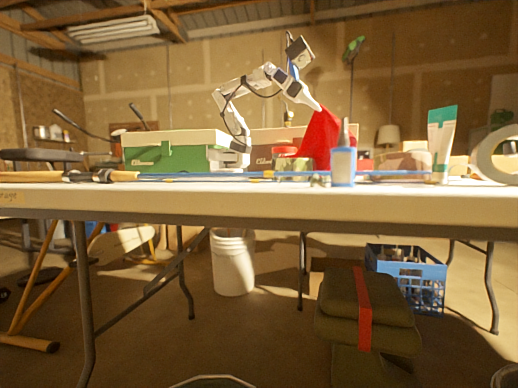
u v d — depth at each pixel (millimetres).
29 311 1100
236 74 4255
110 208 420
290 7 3939
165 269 850
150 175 498
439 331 1103
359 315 707
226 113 620
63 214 493
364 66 3793
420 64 3624
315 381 844
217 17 4197
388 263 1234
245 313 1249
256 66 4163
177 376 868
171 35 4588
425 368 899
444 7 3486
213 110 4420
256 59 4150
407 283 1440
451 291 1462
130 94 4764
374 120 3845
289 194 347
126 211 419
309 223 383
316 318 771
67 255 2128
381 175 445
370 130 3874
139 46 4761
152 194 397
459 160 991
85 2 4098
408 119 3737
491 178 392
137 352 984
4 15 3781
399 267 1224
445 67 3559
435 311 1252
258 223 402
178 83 4515
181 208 388
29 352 993
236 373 878
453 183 473
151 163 819
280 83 555
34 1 4133
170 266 844
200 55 4362
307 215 345
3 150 1049
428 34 3562
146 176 500
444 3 3596
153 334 1091
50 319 1212
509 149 475
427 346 1010
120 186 437
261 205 358
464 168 991
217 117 4417
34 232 2947
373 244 1548
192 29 4469
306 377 860
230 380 850
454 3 3569
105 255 1399
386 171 410
